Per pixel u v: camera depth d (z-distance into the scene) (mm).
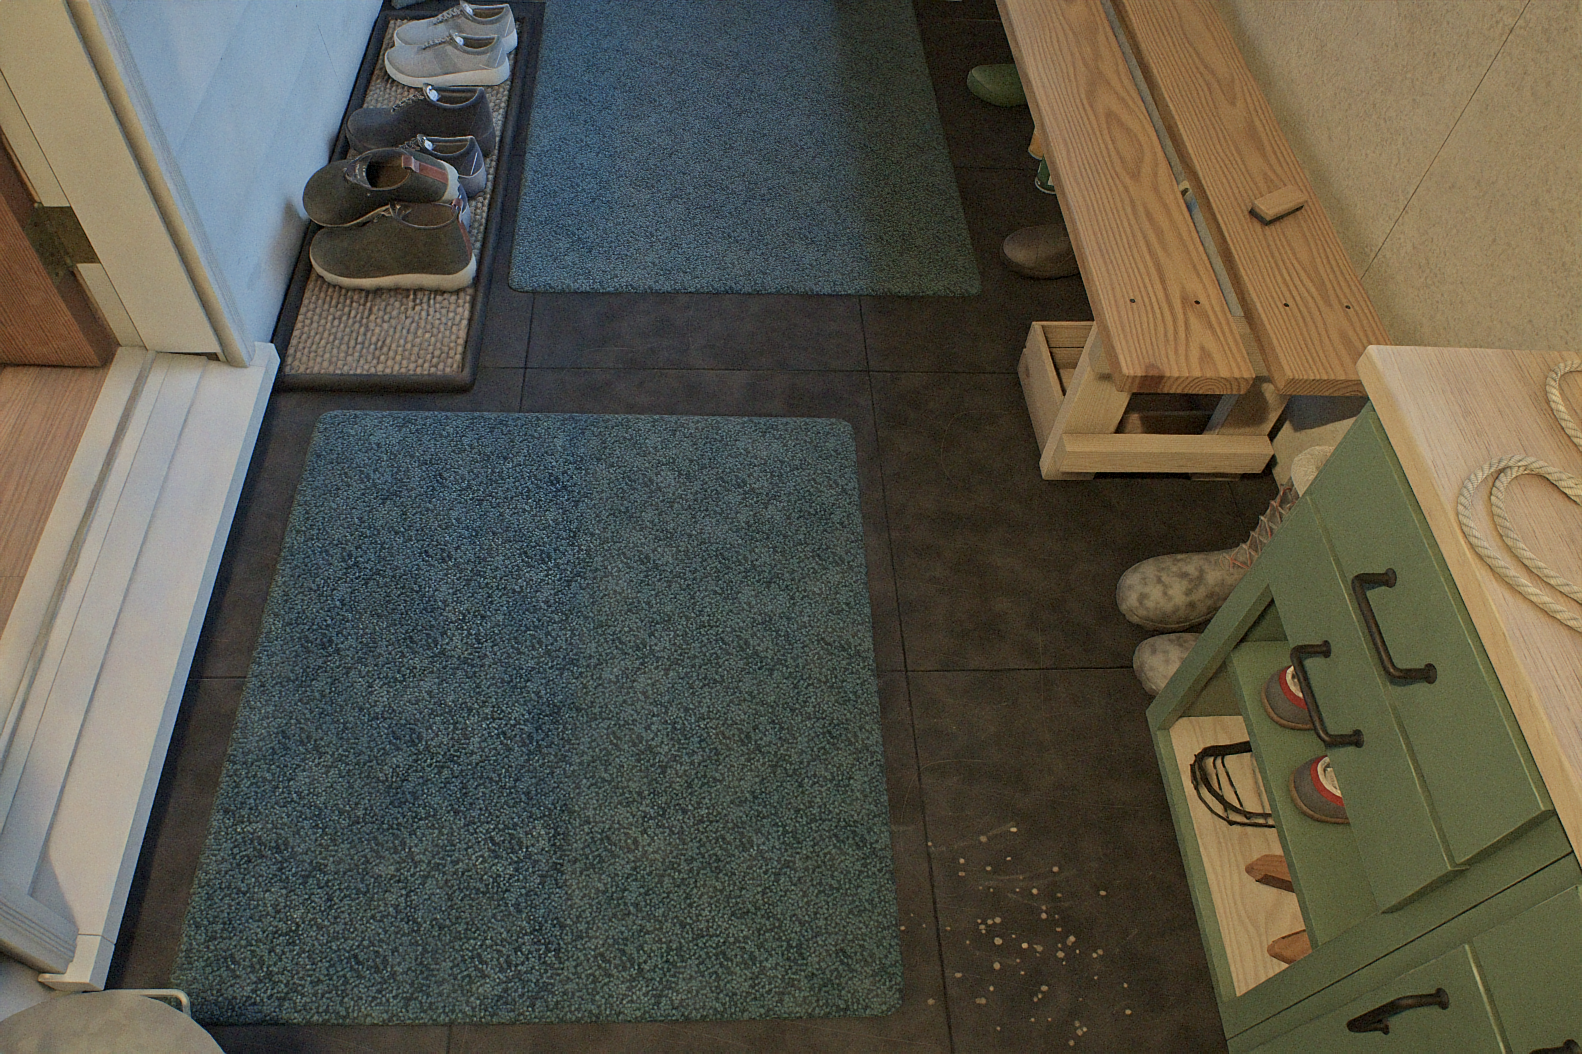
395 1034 1313
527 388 1929
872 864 1476
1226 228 1650
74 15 1276
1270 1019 1210
